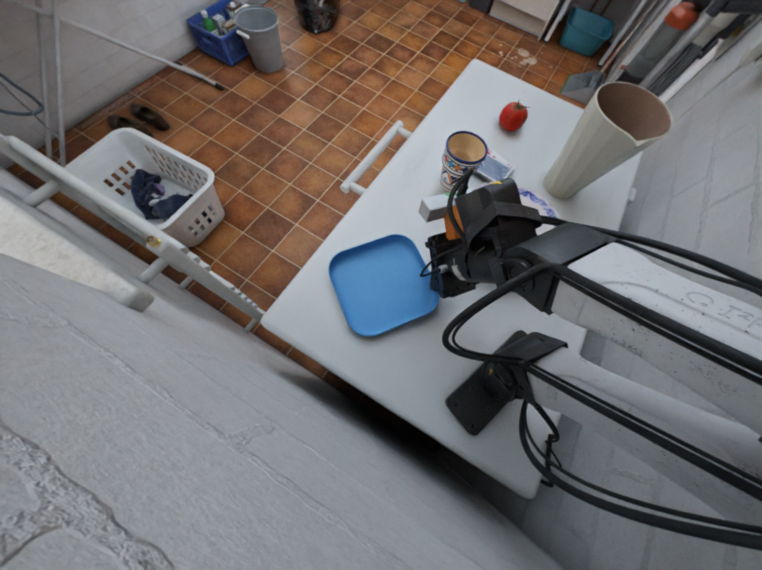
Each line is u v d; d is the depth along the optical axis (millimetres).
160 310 377
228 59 1861
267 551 89
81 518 64
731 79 728
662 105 484
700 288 186
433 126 684
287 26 2123
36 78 1407
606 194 656
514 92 759
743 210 489
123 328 209
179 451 110
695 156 690
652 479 389
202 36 1823
